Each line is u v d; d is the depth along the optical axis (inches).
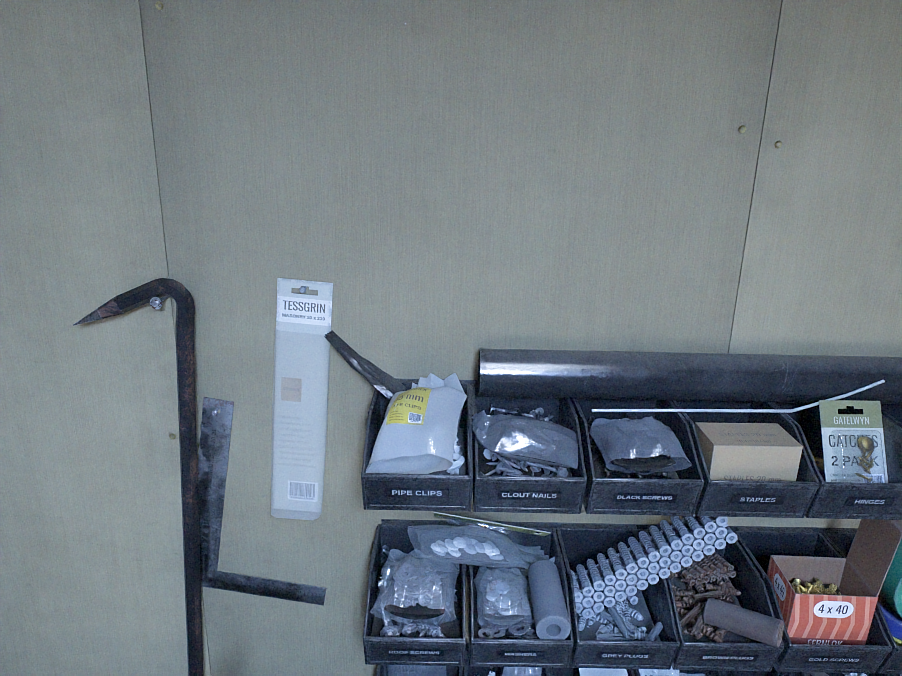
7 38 25.86
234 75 26.25
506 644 26.50
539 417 28.58
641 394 27.63
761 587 28.36
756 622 26.53
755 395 27.60
